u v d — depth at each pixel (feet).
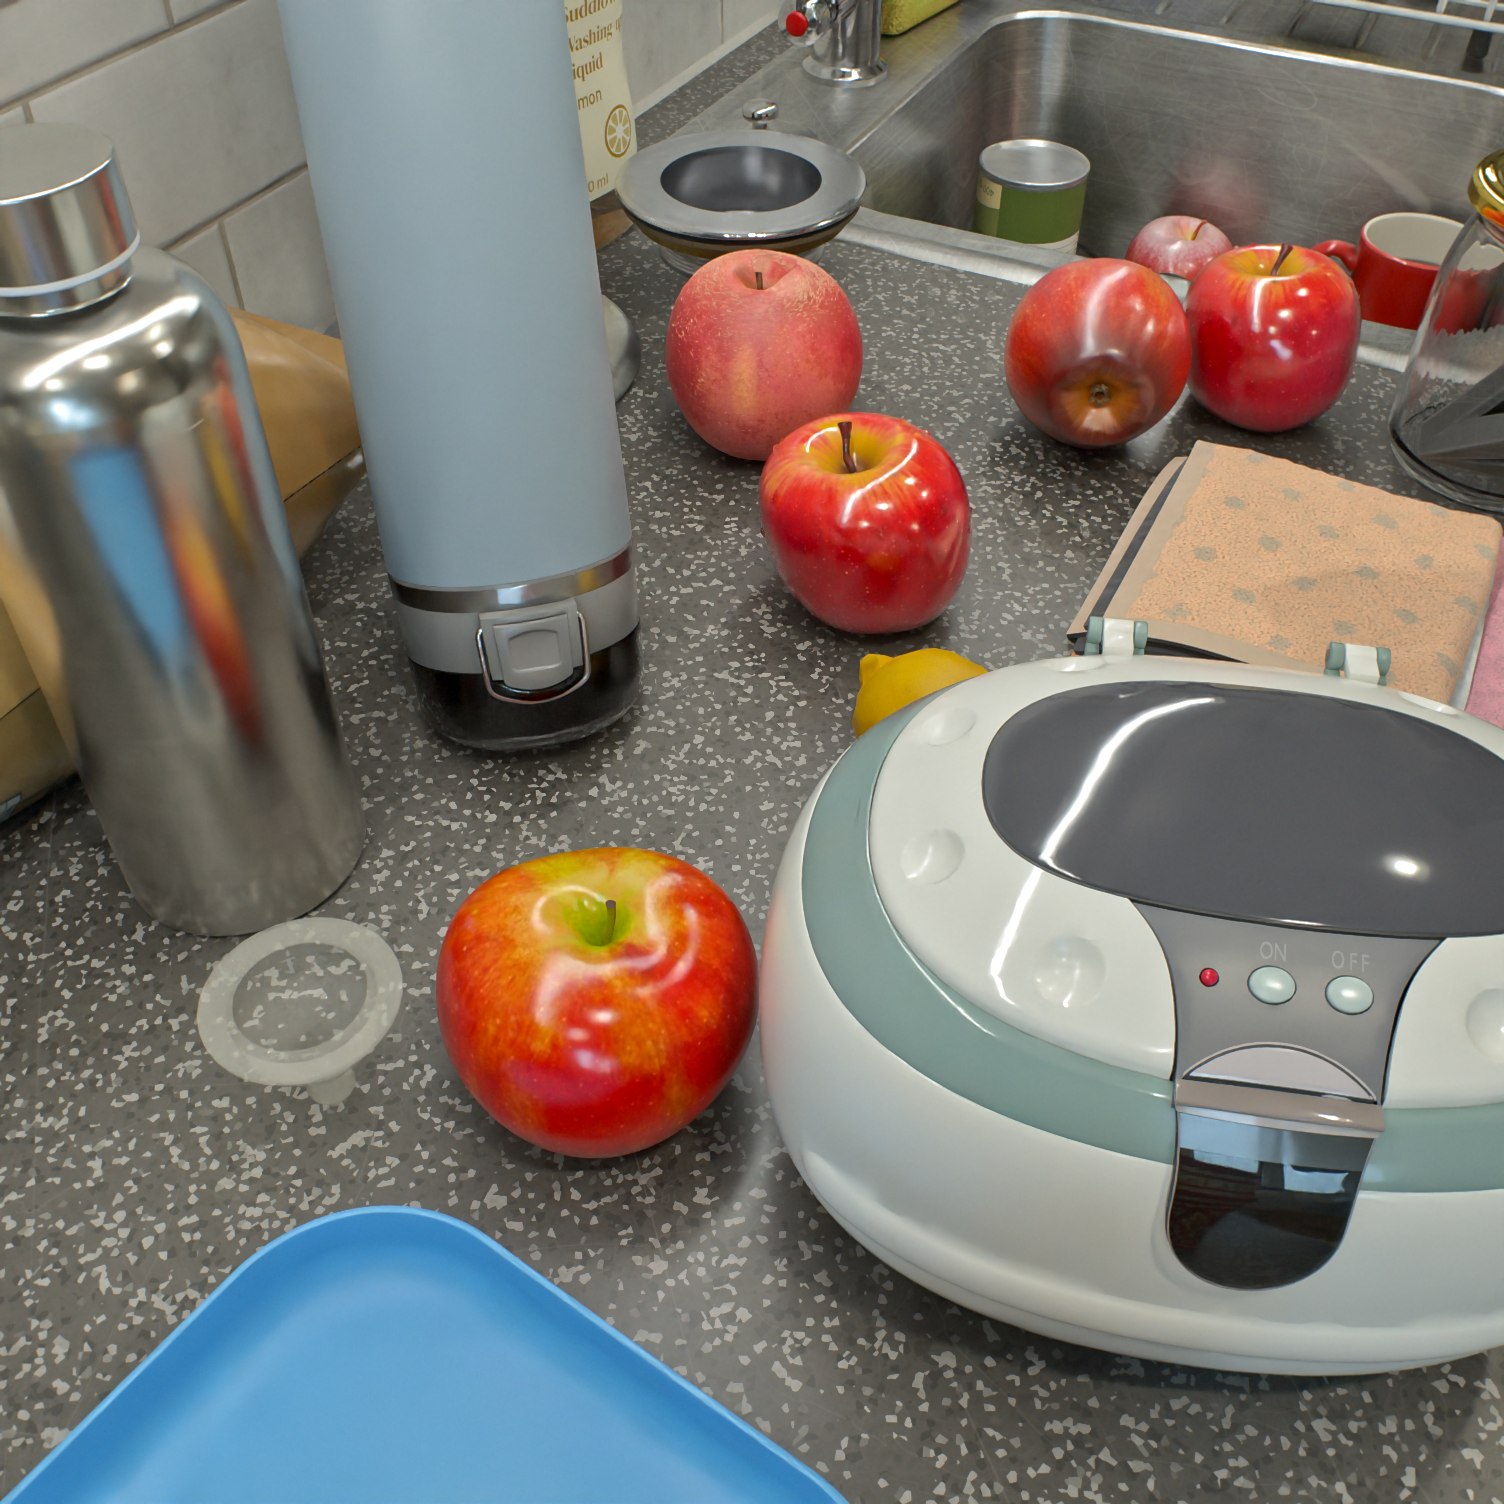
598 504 1.505
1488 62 3.166
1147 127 3.359
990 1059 0.910
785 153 2.272
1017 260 2.428
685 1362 1.143
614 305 2.252
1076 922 0.911
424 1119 1.295
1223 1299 0.943
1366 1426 1.108
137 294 1.073
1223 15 3.332
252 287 2.101
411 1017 1.371
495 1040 1.142
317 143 1.351
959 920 0.936
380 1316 1.160
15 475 1.062
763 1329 1.162
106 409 1.046
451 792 1.576
